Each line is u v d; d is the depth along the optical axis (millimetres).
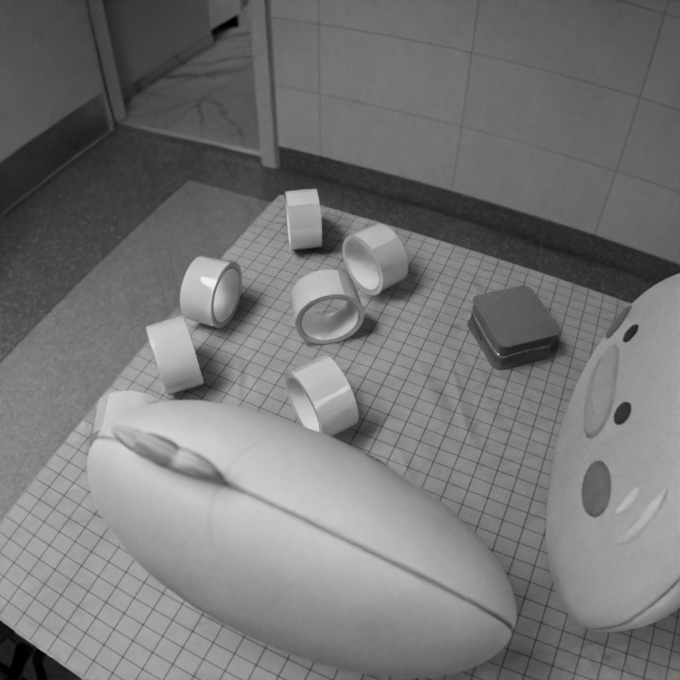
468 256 972
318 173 2659
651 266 2233
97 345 2036
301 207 907
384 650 353
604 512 460
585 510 482
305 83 2355
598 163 2053
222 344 845
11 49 2222
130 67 3170
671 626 584
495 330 799
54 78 2504
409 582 337
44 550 639
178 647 577
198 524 341
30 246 2394
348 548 332
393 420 765
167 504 352
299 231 914
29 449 1756
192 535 344
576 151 2061
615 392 507
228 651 577
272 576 333
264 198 2587
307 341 850
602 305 904
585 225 2257
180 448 340
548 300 909
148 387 795
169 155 2833
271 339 852
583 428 539
